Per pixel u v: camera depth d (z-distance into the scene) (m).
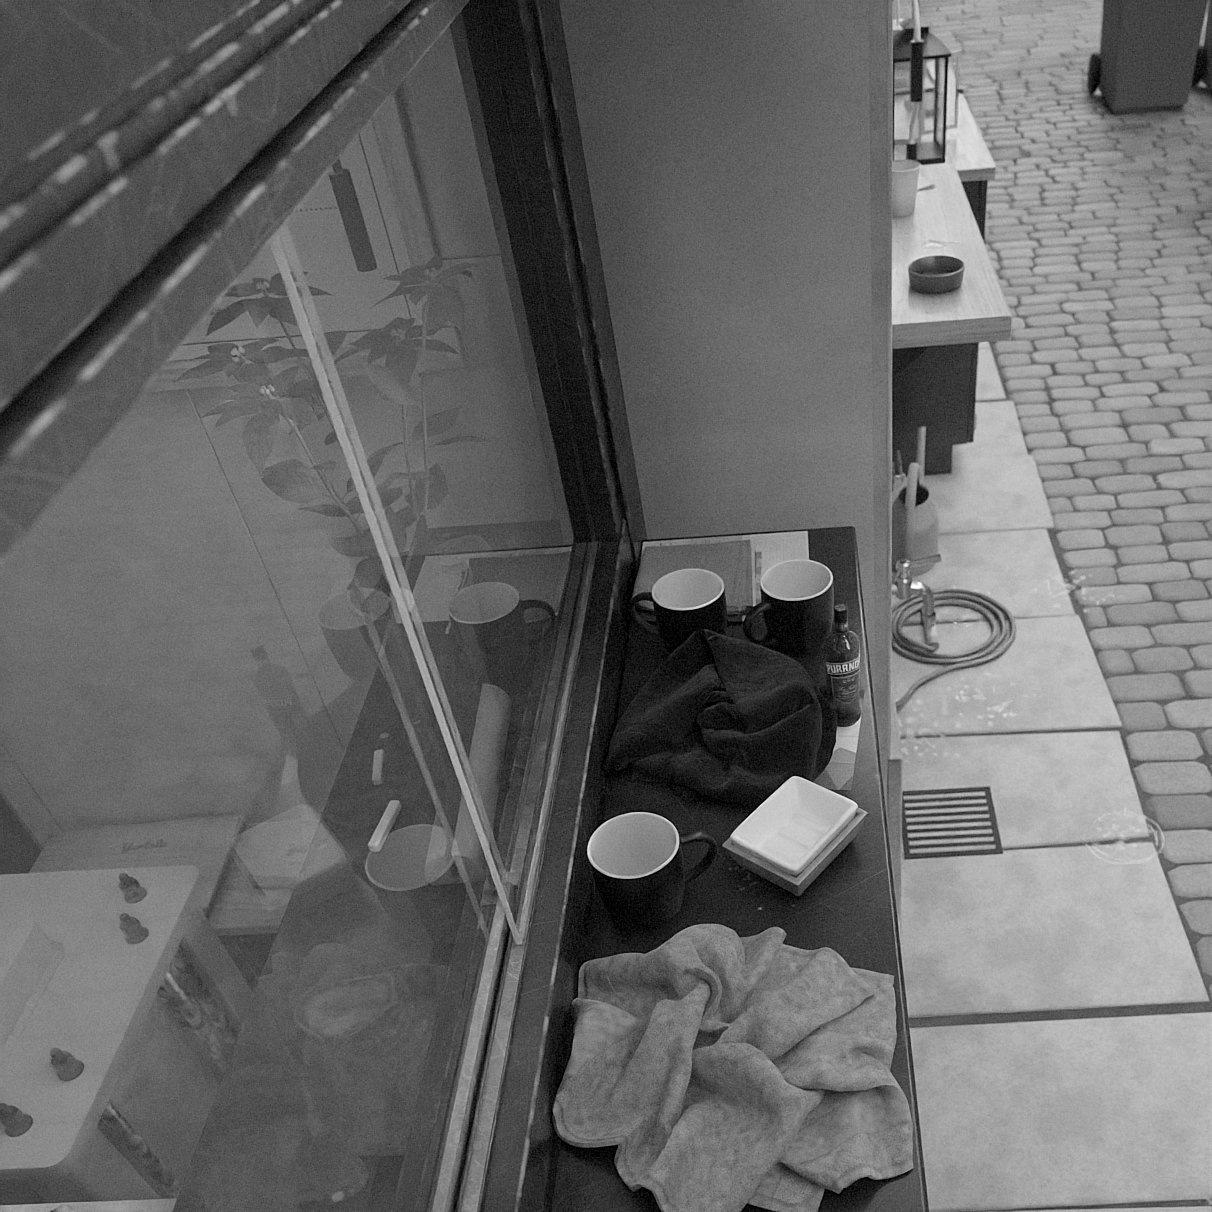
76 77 0.441
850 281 1.514
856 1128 0.982
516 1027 1.012
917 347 2.293
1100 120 6.397
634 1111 1.027
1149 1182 2.056
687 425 1.652
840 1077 0.998
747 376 1.602
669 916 1.178
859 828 1.239
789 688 1.321
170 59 0.510
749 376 1.602
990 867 2.605
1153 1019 2.293
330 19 0.675
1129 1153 2.098
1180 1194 2.037
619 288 1.519
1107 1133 2.128
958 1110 2.183
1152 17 6.086
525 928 1.090
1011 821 2.700
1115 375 4.244
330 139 0.637
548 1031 1.015
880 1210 0.956
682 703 1.361
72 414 0.399
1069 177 5.780
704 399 1.625
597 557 1.528
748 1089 0.993
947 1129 2.157
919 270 2.264
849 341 1.569
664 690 1.437
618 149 1.405
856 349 1.576
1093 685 3.020
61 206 0.428
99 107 0.455
